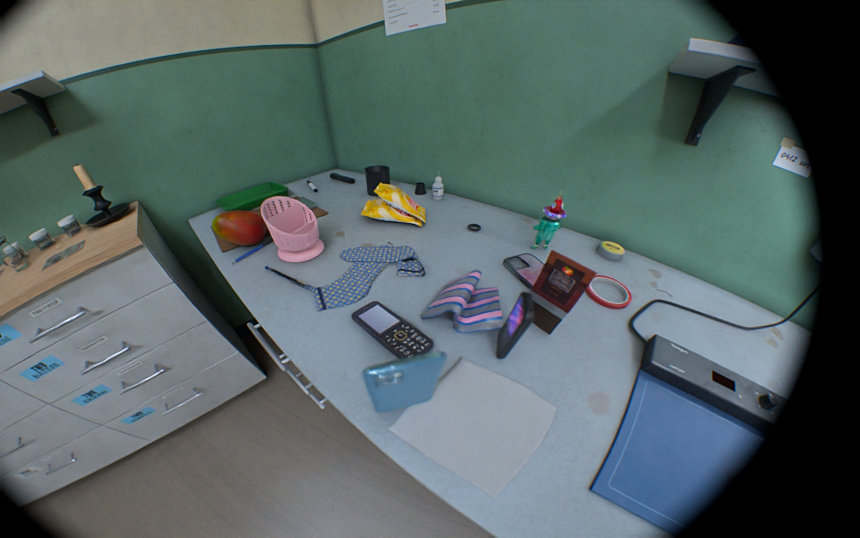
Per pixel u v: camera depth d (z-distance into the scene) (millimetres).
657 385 221
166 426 738
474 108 588
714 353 225
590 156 452
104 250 421
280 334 395
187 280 828
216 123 760
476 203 740
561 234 562
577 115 422
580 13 280
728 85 139
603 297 378
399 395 238
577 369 280
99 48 403
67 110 439
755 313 245
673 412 183
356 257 549
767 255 225
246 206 824
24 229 480
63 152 486
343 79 834
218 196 900
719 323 263
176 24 493
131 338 548
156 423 701
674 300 334
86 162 546
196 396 733
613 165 423
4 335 307
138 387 608
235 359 839
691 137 271
